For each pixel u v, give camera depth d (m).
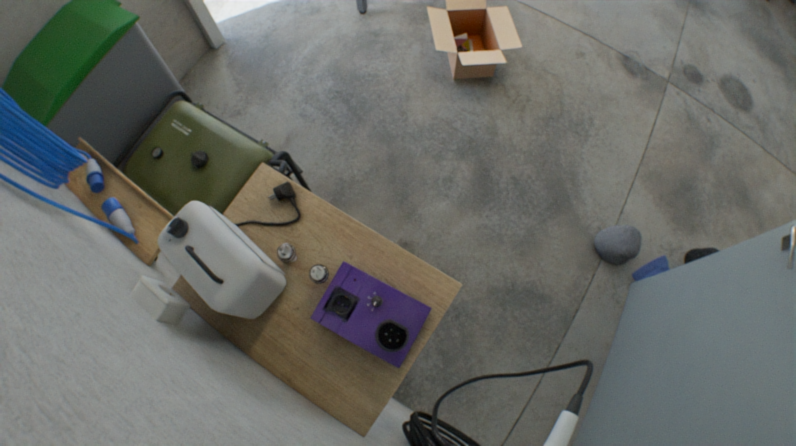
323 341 0.855
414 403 1.595
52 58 1.094
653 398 1.130
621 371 1.429
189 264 0.685
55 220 0.684
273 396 0.695
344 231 0.928
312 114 2.023
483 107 2.007
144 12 1.665
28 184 0.731
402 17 2.214
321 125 2.001
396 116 2.002
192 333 0.723
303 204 0.951
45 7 1.189
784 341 0.683
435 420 0.829
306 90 2.071
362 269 0.901
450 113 2.000
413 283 0.888
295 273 0.902
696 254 1.665
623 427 1.215
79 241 0.697
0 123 0.562
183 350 0.604
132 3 1.572
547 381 1.600
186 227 0.697
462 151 1.933
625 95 2.021
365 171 1.915
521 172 1.892
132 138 1.364
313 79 2.092
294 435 0.574
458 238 1.803
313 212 0.945
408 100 2.030
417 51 2.129
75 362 0.333
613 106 1.999
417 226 1.826
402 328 0.789
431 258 1.780
